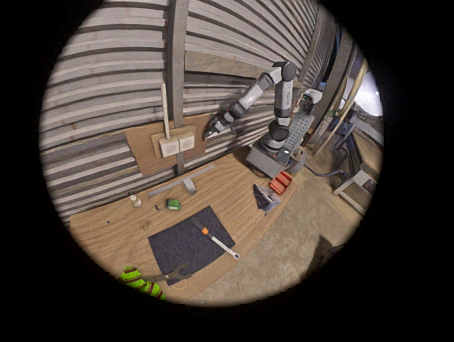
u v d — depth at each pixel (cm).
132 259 30.9
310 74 164.4
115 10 21.0
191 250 39.8
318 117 220.4
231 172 81.9
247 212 58.4
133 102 43.0
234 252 40.9
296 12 62.5
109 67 30.2
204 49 46.8
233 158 94.6
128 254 32.1
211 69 47.2
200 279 30.0
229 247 42.5
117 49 29.2
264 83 46.8
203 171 79.2
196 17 37.2
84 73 25.6
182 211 54.9
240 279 68.6
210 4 35.8
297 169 168.3
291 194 70.0
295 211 132.9
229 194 67.1
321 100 205.4
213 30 44.9
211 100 69.9
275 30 64.2
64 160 33.5
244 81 77.5
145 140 47.6
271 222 53.8
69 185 38.8
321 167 218.6
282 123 60.8
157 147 52.3
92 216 39.3
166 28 33.8
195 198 62.2
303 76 124.2
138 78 40.3
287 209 135.9
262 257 86.7
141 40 31.6
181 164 72.7
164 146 49.0
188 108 63.1
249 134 130.3
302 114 61.7
